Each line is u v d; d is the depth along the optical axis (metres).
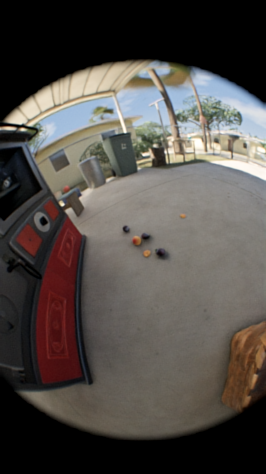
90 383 0.184
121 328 0.348
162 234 0.609
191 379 0.174
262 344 0.088
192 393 0.130
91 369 0.240
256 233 0.446
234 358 0.149
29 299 0.203
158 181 1.242
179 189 0.962
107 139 1.290
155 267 0.487
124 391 0.174
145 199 0.948
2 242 0.150
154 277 0.457
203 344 0.248
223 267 0.400
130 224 0.740
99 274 0.531
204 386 0.137
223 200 0.713
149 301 0.397
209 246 0.485
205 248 0.484
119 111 1.125
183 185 1.019
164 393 0.155
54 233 0.439
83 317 0.397
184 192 0.900
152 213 0.768
